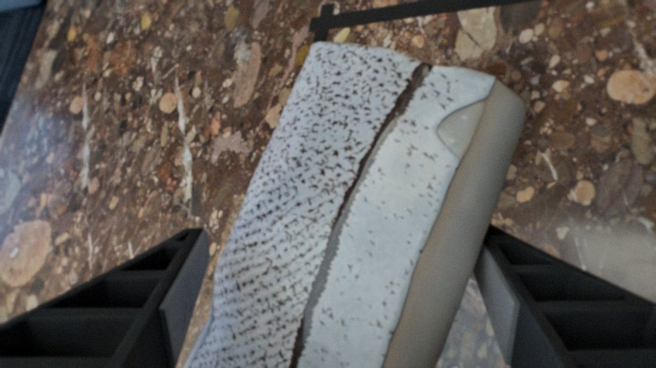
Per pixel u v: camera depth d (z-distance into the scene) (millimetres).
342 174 115
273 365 111
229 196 551
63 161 733
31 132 802
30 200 749
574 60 404
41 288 676
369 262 108
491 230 123
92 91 745
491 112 109
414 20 492
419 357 106
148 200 616
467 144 108
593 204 369
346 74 123
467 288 397
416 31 487
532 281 105
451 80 111
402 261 106
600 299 100
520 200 395
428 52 474
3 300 714
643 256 344
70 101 768
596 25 403
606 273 352
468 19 462
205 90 618
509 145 111
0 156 832
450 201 108
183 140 613
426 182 108
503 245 118
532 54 423
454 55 459
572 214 374
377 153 112
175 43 675
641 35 383
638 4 391
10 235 751
